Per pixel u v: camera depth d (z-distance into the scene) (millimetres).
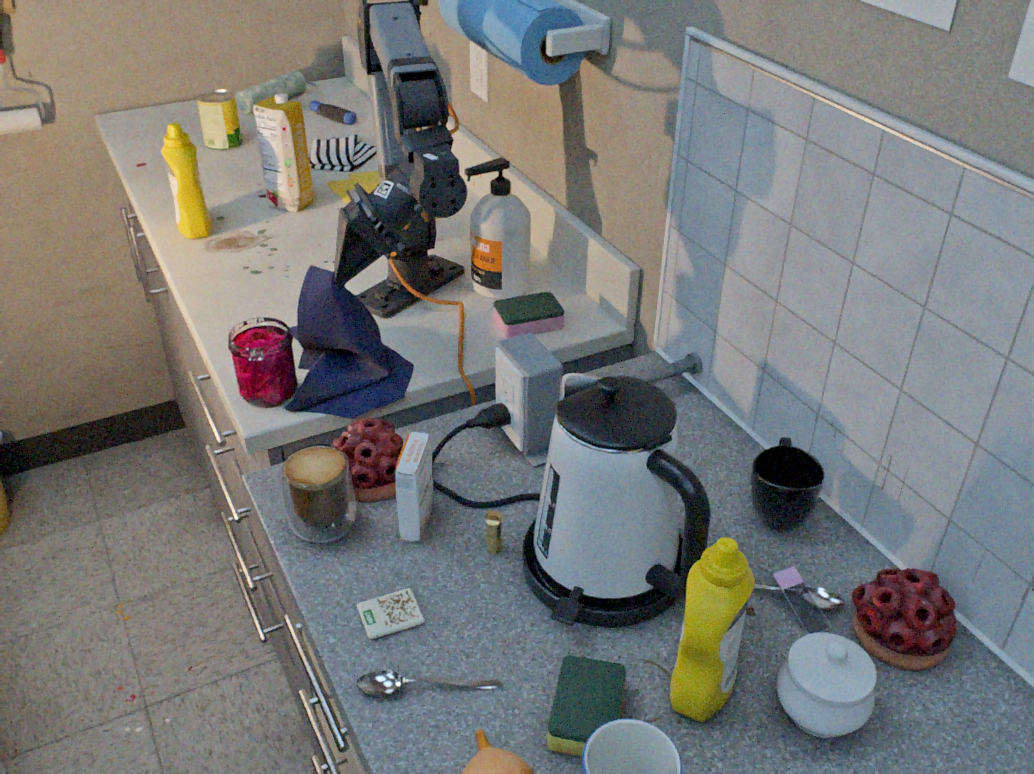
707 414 1330
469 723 937
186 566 2325
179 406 2609
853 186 1019
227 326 1498
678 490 917
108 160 2282
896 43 933
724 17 1142
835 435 1147
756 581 1086
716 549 865
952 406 978
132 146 2057
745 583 874
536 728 933
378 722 938
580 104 1483
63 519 2450
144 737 1953
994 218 877
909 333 1003
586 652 1006
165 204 1836
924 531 1058
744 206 1186
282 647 1843
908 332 1004
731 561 862
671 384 1385
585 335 1485
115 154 2023
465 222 1786
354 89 2345
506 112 1714
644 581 1020
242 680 2064
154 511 2475
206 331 1487
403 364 1409
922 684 977
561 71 1377
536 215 1670
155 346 2581
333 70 2414
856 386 1094
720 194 1221
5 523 2413
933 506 1037
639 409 967
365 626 1024
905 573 992
